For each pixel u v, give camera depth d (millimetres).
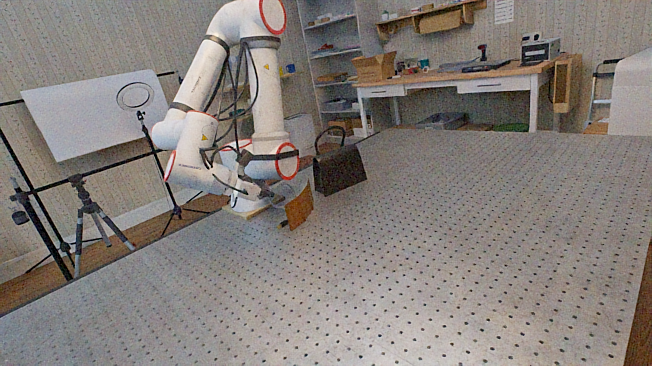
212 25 995
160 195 3249
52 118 2410
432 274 675
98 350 653
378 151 1489
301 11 3994
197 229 1085
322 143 4587
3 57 2386
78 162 2769
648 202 762
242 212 1108
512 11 2773
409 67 3562
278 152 981
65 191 2738
